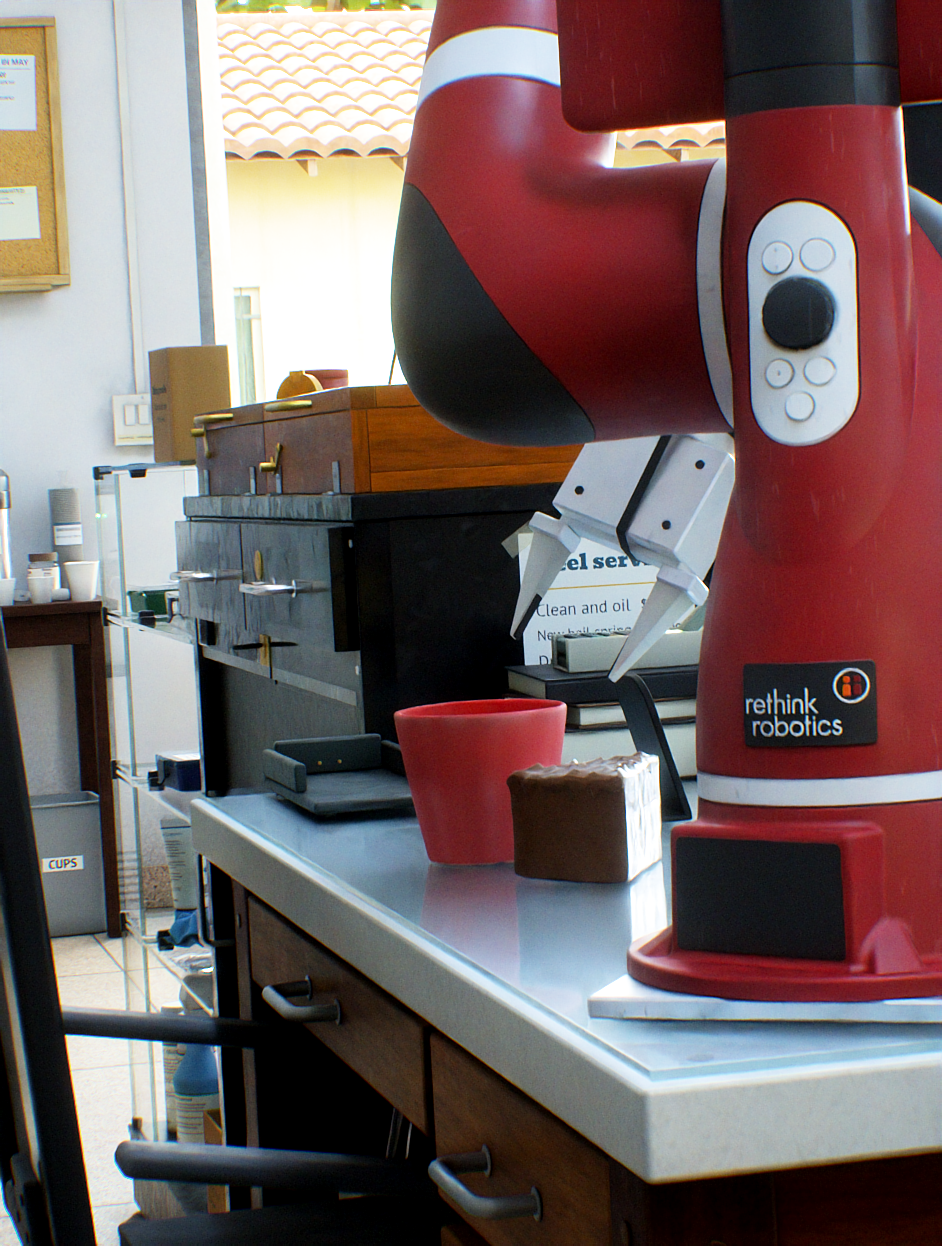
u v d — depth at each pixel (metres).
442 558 2.491
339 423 2.560
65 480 7.040
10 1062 2.142
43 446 7.025
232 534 2.947
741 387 1.377
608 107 1.442
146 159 7.060
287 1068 2.316
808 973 1.326
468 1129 1.630
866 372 1.351
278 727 2.919
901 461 1.356
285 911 2.018
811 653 1.343
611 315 1.446
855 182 1.354
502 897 1.787
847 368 1.349
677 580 1.909
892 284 1.360
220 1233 2.195
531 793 1.801
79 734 7.006
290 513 2.719
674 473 1.926
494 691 2.506
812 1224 1.340
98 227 7.038
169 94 7.067
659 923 1.657
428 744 1.877
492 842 1.880
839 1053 1.280
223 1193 3.522
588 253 1.451
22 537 7.021
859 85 1.356
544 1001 1.438
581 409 1.477
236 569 2.937
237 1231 2.198
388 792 2.226
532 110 1.530
